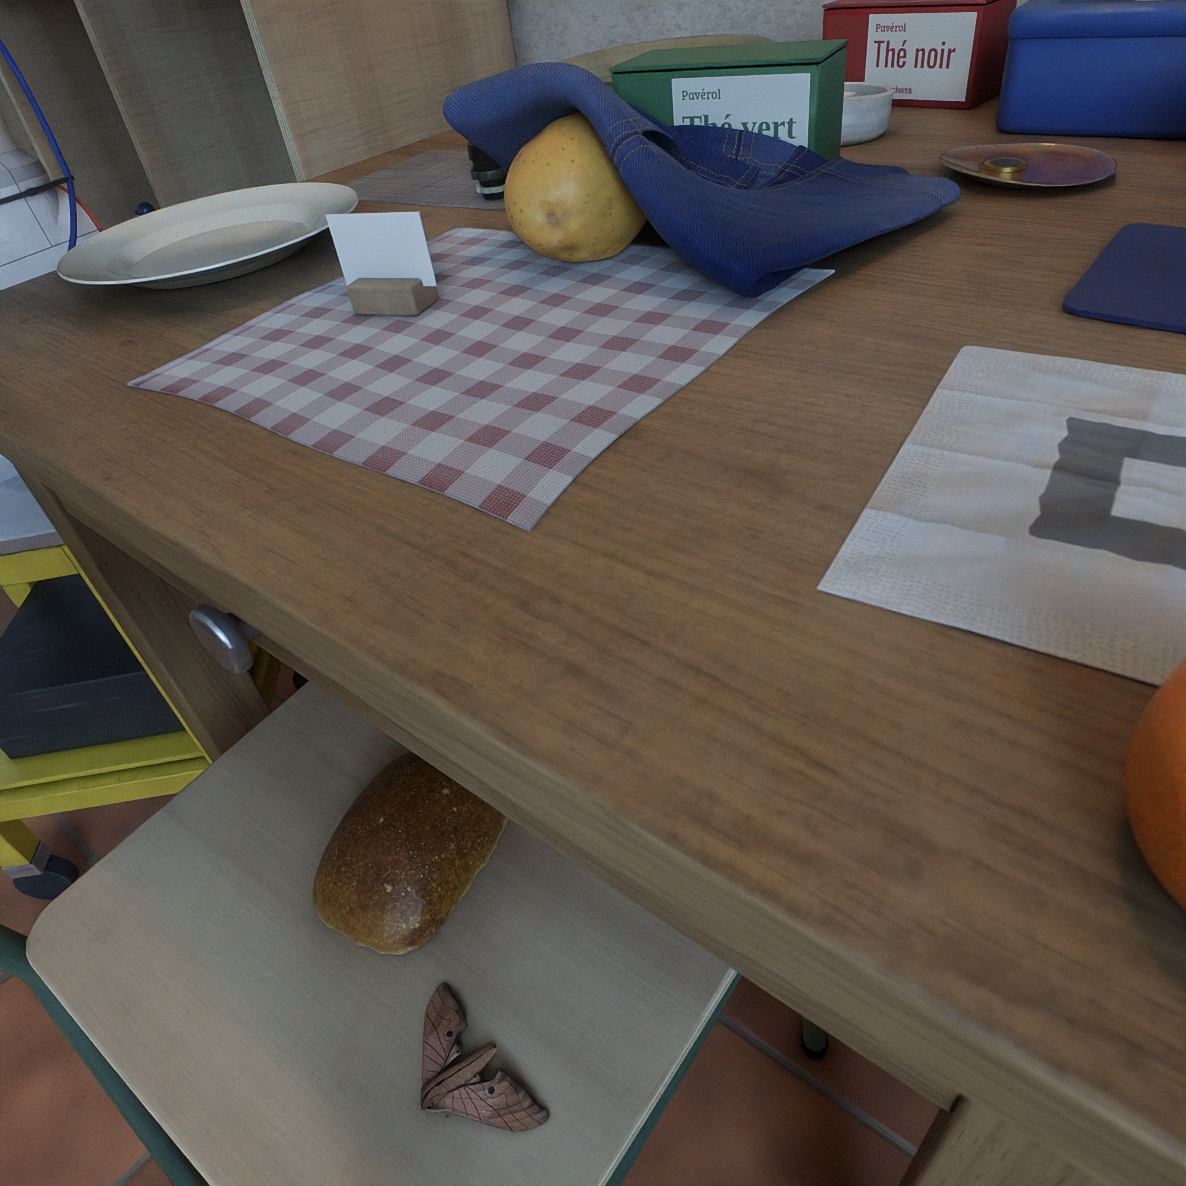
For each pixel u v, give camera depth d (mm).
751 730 188
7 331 483
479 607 233
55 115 1245
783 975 168
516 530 260
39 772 908
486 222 532
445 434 312
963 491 247
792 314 364
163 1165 668
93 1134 811
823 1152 733
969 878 155
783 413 297
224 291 487
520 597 234
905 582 219
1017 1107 139
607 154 400
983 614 206
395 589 244
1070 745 175
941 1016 138
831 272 394
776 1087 779
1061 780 168
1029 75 530
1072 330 322
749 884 160
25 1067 870
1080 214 423
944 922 149
